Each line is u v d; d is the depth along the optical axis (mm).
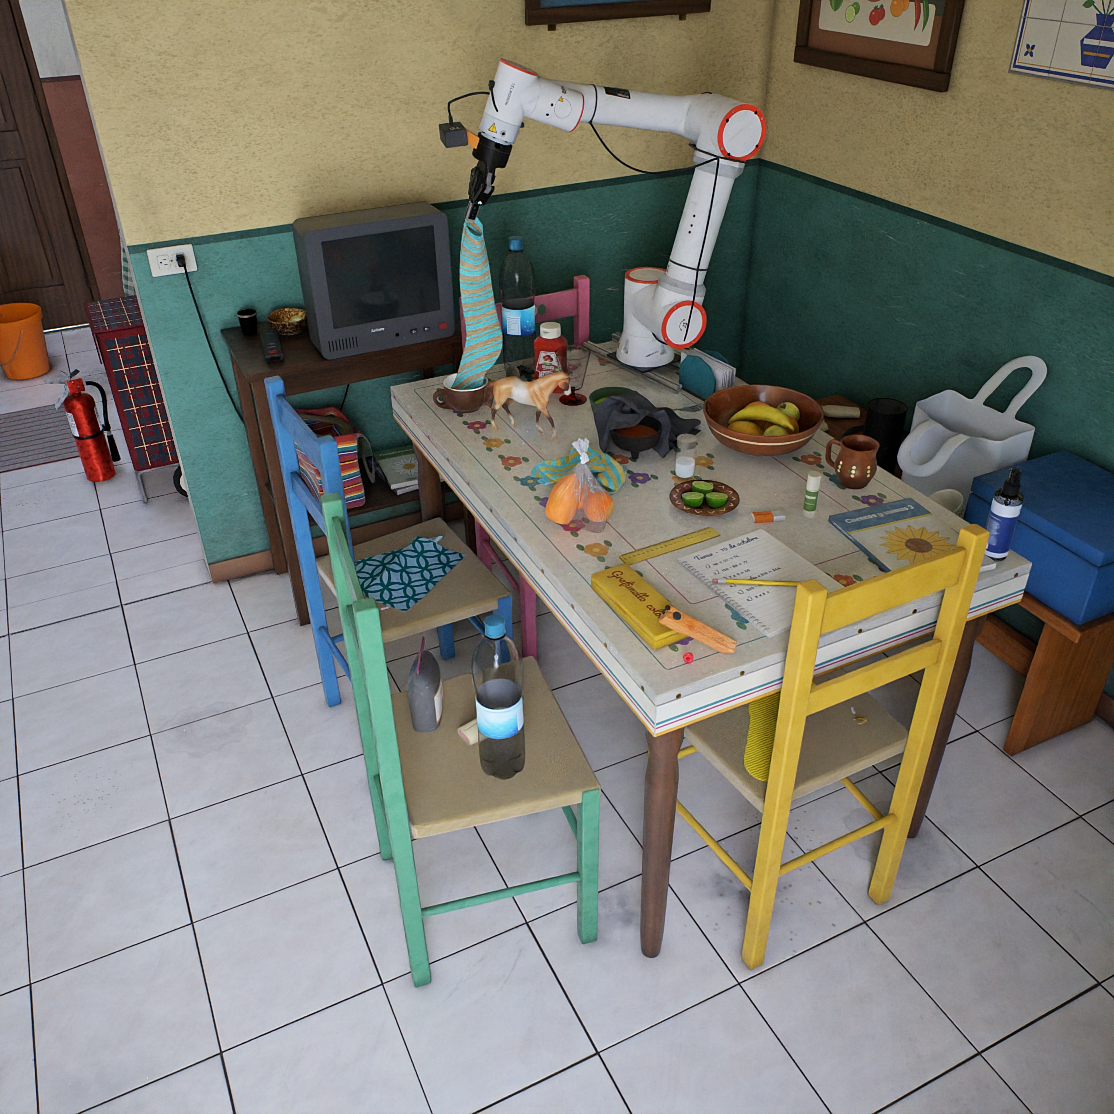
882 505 1977
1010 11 2301
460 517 3427
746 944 1979
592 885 1955
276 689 2721
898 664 1699
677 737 1670
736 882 2175
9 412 4177
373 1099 1800
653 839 1816
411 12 2567
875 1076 1820
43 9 4278
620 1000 1951
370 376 2654
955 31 2430
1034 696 2364
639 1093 1801
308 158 2635
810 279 3169
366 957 2038
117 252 4882
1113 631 2374
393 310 2545
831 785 2403
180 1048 1885
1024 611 2730
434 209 2495
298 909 2136
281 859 2246
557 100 2026
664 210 3183
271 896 2164
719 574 1799
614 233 3146
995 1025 1896
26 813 2370
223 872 2219
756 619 1685
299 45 2492
